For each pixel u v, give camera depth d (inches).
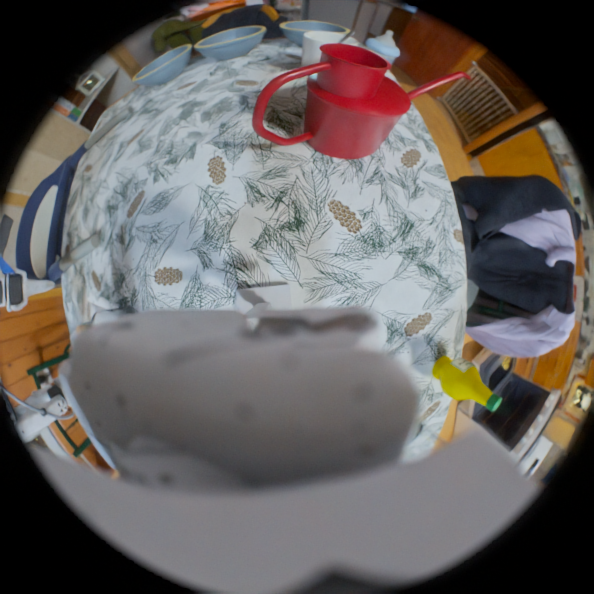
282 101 6.77
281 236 7.75
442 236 7.82
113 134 5.93
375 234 7.86
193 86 6.03
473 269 18.84
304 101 6.82
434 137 33.81
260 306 6.80
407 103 3.75
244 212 7.57
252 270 7.88
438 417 9.16
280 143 5.87
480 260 17.11
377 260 8.01
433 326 8.42
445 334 8.43
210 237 7.63
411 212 7.77
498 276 15.71
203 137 6.90
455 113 31.58
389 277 8.11
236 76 6.19
